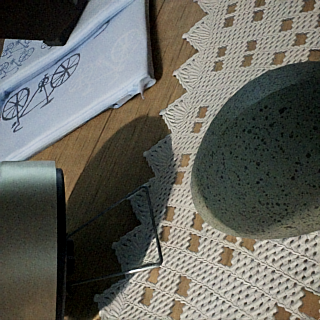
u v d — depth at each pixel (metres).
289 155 0.137
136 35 0.321
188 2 0.315
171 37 0.310
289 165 0.137
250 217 0.152
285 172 0.138
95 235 0.267
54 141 0.341
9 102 0.419
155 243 0.229
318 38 0.221
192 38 0.289
